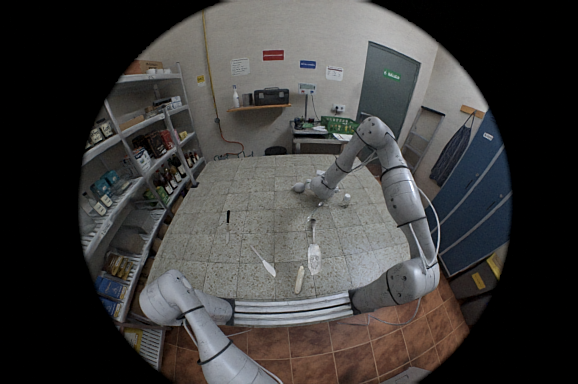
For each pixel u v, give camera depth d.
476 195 0.722
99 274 0.436
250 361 0.164
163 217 0.950
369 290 0.340
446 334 0.608
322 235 0.698
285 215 0.785
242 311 0.406
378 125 0.320
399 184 0.274
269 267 0.572
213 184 0.979
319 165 1.177
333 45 0.942
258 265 0.579
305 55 1.031
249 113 1.469
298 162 1.203
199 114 1.342
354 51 0.977
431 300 0.890
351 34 0.830
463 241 0.852
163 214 0.951
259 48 0.930
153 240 0.800
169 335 0.661
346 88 1.319
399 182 0.275
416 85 1.174
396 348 0.662
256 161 1.214
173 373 0.444
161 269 0.497
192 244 0.622
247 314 0.400
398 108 1.484
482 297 0.550
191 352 0.615
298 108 1.494
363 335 0.796
